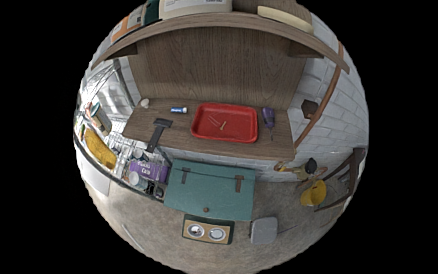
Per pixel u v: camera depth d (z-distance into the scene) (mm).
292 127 530
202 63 323
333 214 754
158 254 599
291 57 261
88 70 284
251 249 768
